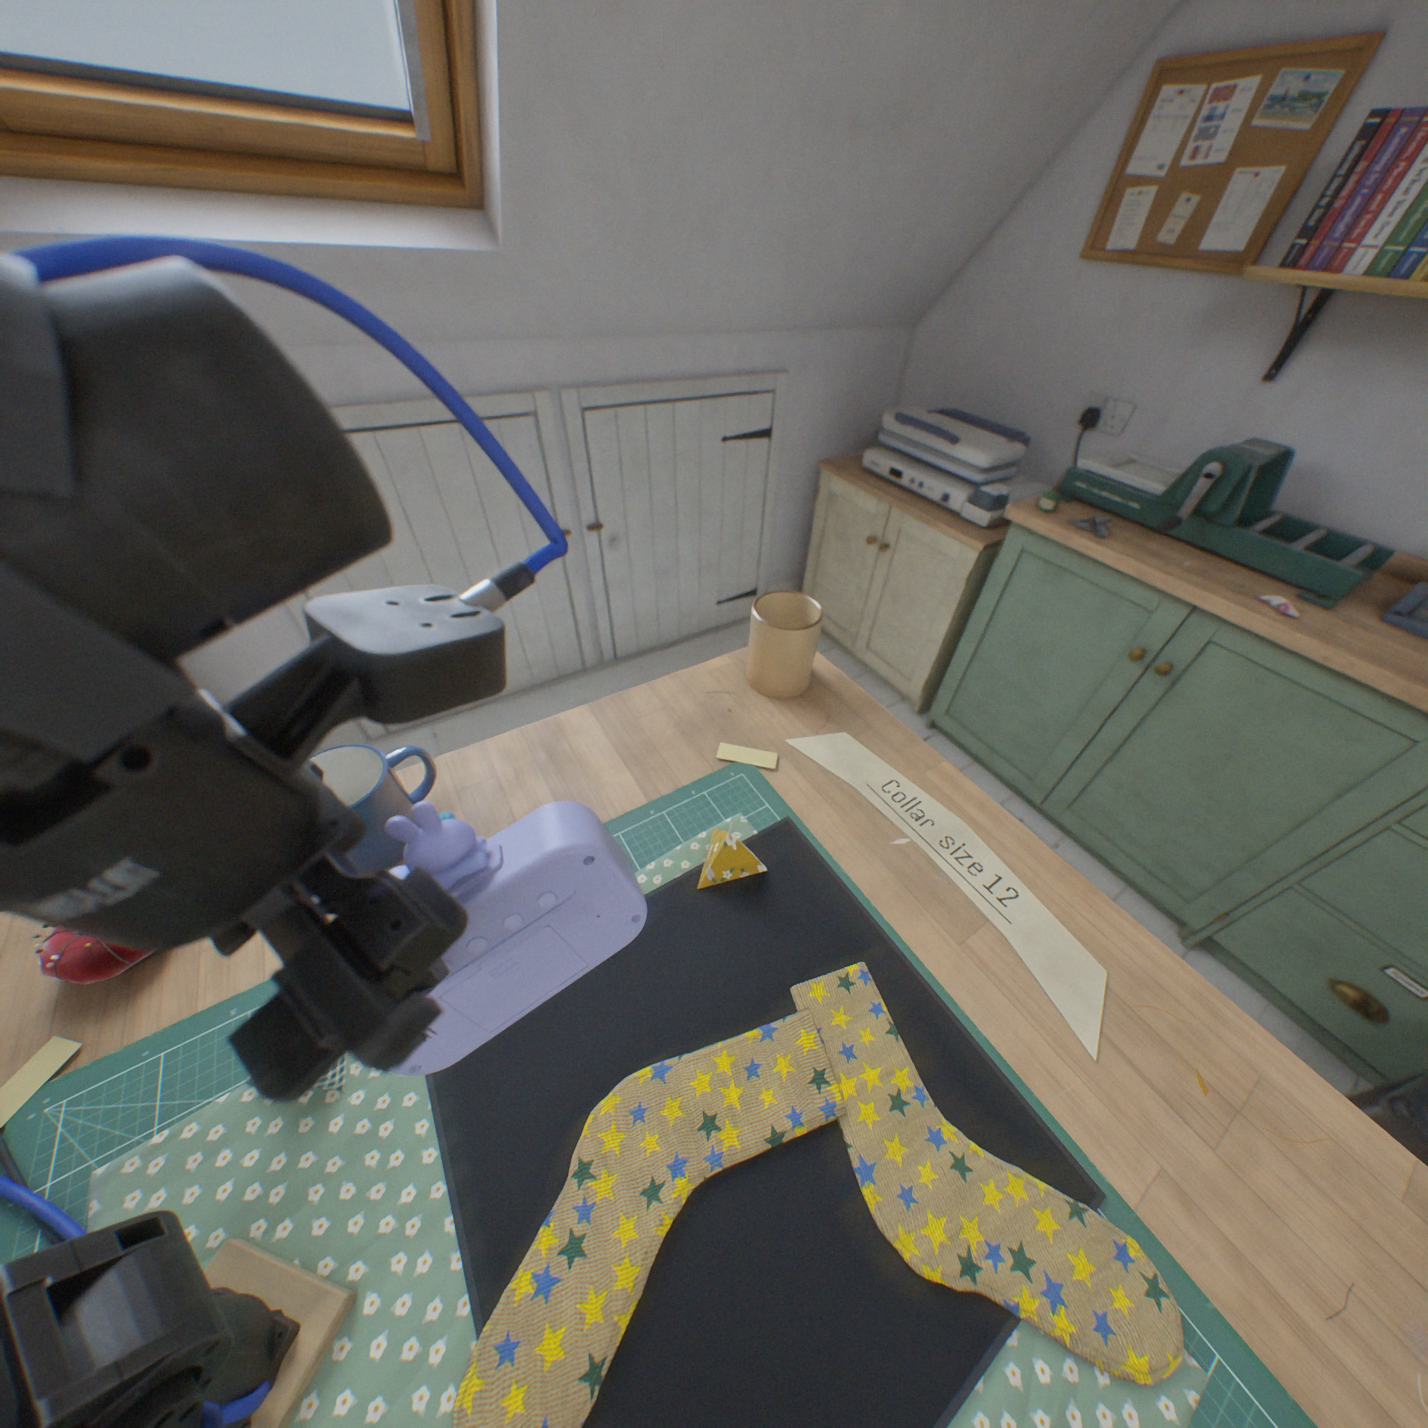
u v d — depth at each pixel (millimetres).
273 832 141
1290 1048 1268
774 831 527
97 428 87
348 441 112
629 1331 288
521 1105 356
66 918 116
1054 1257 314
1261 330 1271
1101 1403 282
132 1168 323
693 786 565
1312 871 1138
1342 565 1063
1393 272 973
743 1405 272
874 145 1229
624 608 2027
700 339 1595
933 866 517
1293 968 1233
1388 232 960
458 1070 368
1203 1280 321
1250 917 1272
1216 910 1330
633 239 1212
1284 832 1161
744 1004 410
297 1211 315
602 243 1191
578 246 1175
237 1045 143
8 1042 368
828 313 1732
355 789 493
